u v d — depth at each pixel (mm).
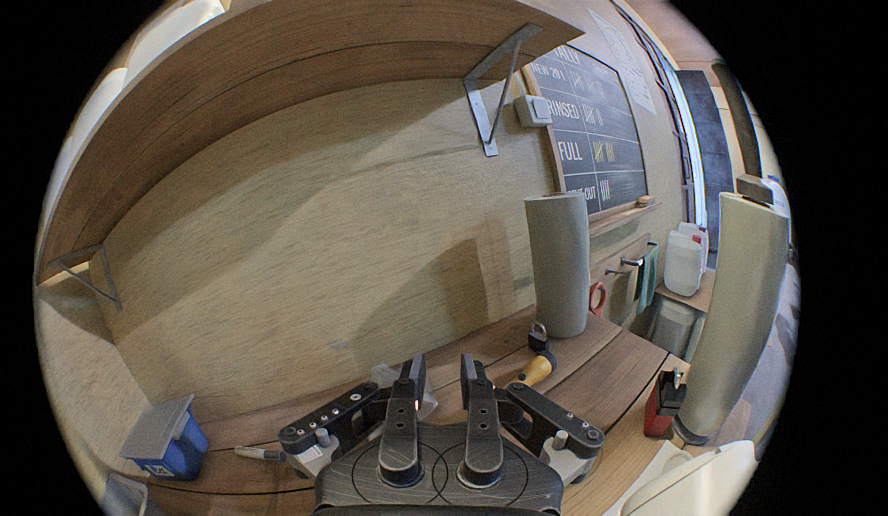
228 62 106
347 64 216
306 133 303
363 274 401
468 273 459
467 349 448
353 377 453
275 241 341
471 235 438
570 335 374
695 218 1166
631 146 501
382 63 238
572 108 401
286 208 332
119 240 205
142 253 244
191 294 309
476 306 487
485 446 63
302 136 303
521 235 471
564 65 355
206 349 343
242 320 356
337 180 343
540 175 443
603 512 108
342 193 352
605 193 505
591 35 337
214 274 318
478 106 359
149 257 254
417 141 358
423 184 385
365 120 323
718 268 89
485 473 52
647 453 134
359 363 448
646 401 193
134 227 220
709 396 85
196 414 363
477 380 115
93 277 171
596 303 634
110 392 165
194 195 266
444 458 68
